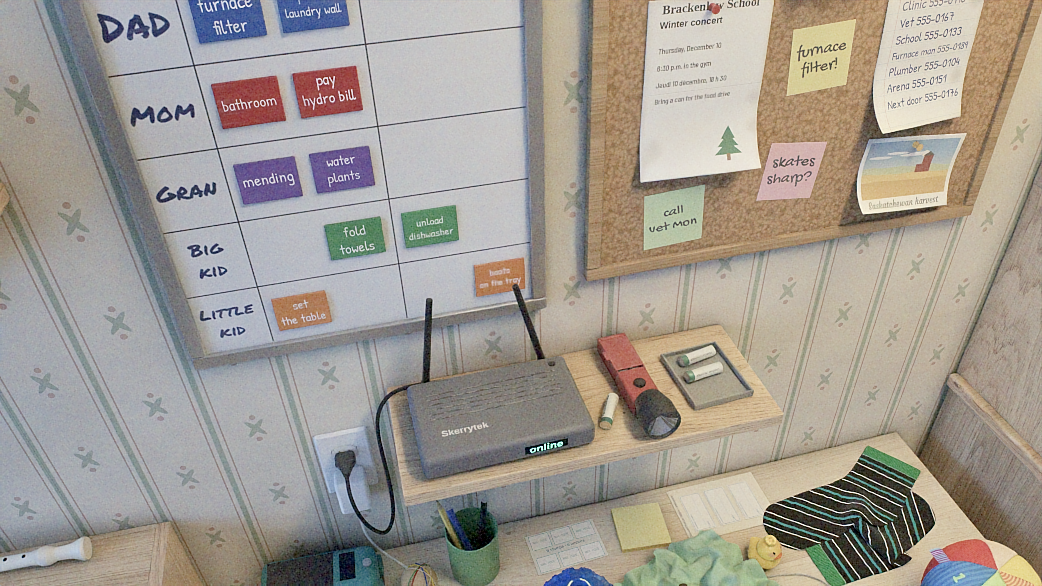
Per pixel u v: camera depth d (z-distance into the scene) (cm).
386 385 97.5
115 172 73.1
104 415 89.5
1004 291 113.3
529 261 90.5
